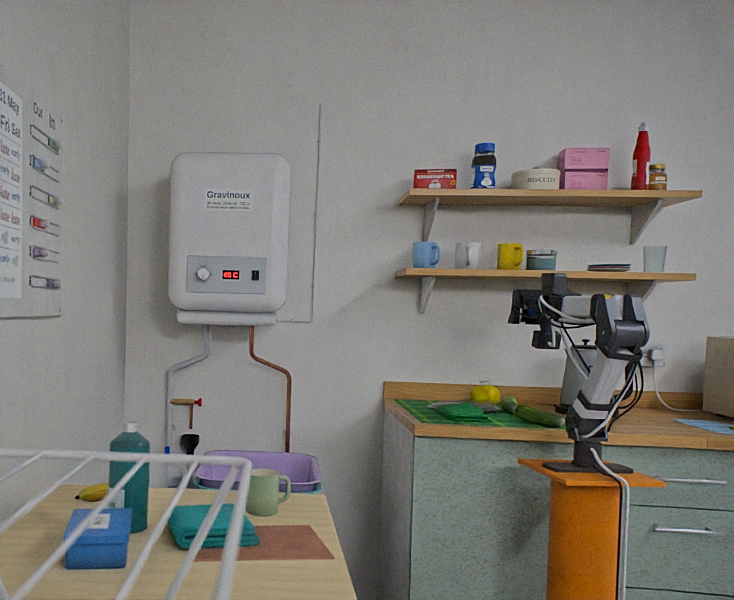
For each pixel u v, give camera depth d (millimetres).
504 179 2558
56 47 1808
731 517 1999
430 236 2585
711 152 2507
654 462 2005
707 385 2414
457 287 2587
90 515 784
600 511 1731
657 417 2321
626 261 2543
